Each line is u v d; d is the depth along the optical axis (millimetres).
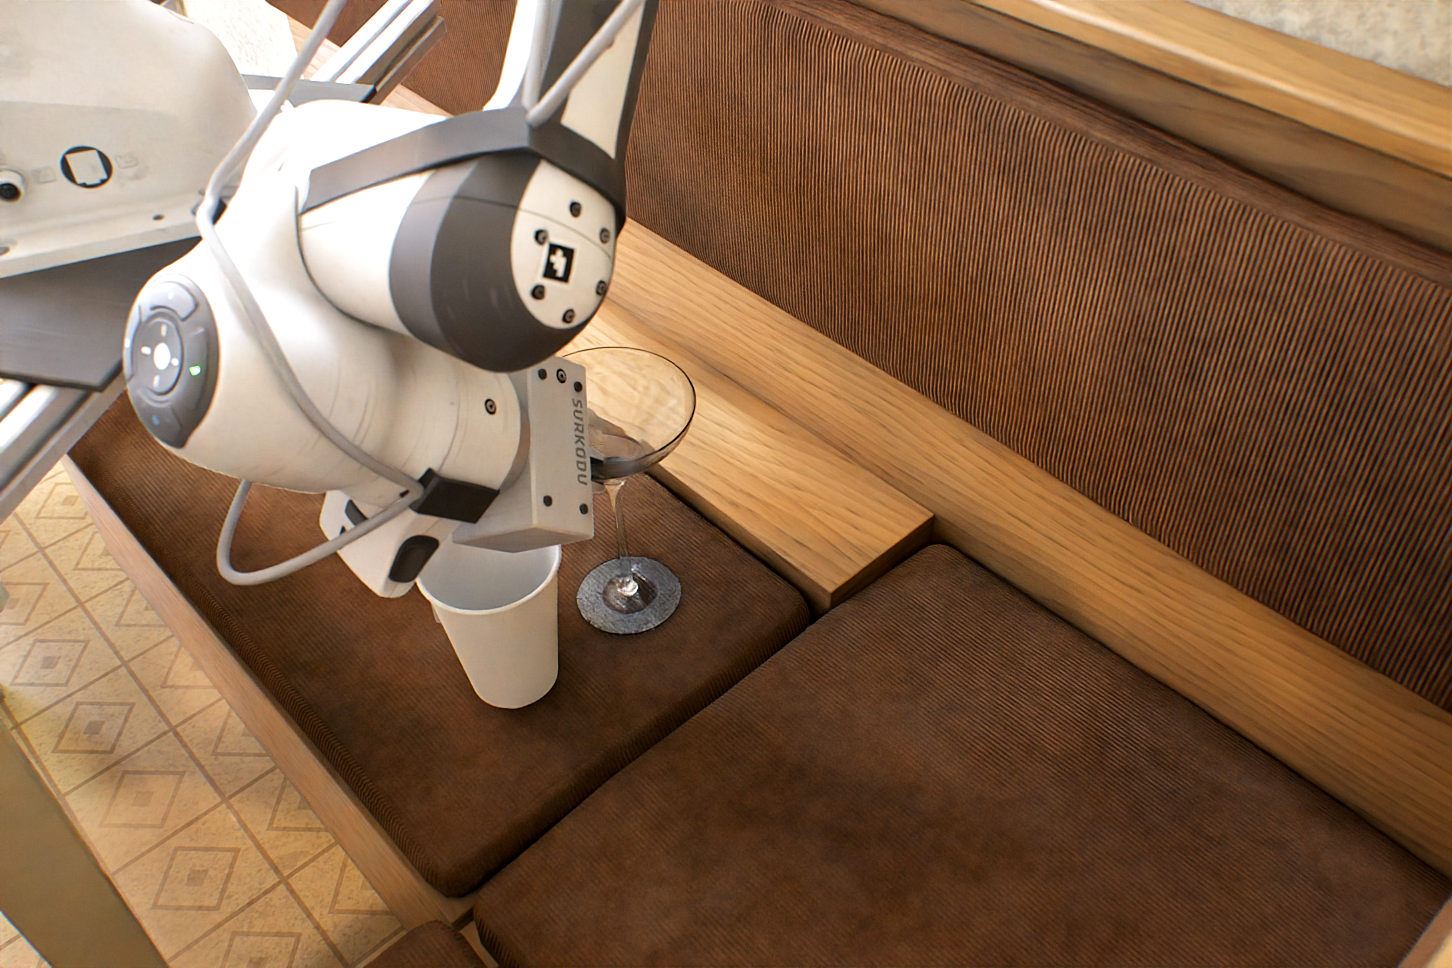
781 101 797
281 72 1563
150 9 678
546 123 500
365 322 605
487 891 763
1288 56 575
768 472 1000
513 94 511
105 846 1306
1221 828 765
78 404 612
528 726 842
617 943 733
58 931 733
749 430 1036
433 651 885
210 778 1361
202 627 1252
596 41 473
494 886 765
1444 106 538
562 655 882
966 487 917
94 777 1367
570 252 514
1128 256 661
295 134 556
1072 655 867
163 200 676
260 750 1384
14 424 575
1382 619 651
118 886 1273
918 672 859
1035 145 668
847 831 772
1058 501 850
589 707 852
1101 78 663
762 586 922
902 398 921
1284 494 658
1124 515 757
